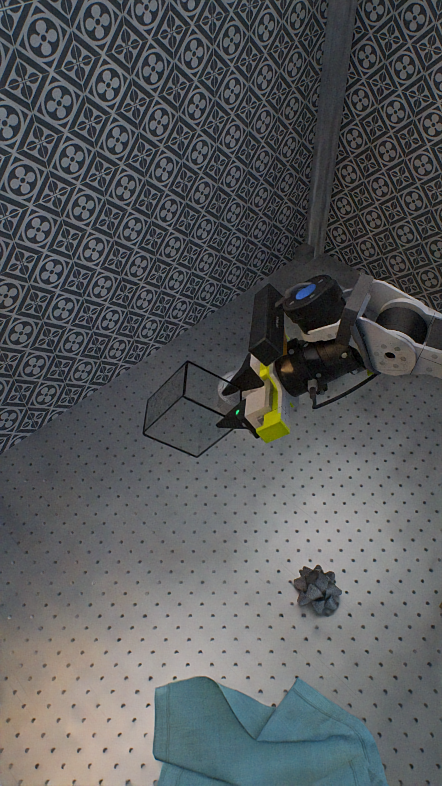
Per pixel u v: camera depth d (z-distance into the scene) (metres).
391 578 0.902
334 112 1.194
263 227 1.301
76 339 1.062
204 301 1.291
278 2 0.975
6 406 1.025
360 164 1.255
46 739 0.765
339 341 0.596
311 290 0.611
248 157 1.134
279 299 0.671
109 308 1.081
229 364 1.226
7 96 0.734
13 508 1.002
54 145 0.818
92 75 0.802
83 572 0.922
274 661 0.824
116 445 1.089
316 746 0.746
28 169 0.809
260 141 1.134
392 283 1.378
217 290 1.304
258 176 1.189
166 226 1.072
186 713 0.774
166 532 0.965
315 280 0.626
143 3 0.799
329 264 1.456
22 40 0.710
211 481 1.030
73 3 0.731
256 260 1.353
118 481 1.035
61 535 0.966
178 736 0.754
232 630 0.855
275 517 0.979
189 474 1.041
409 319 0.581
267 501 1.000
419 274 1.304
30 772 0.741
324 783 0.704
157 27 0.835
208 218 1.146
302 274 1.431
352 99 1.181
